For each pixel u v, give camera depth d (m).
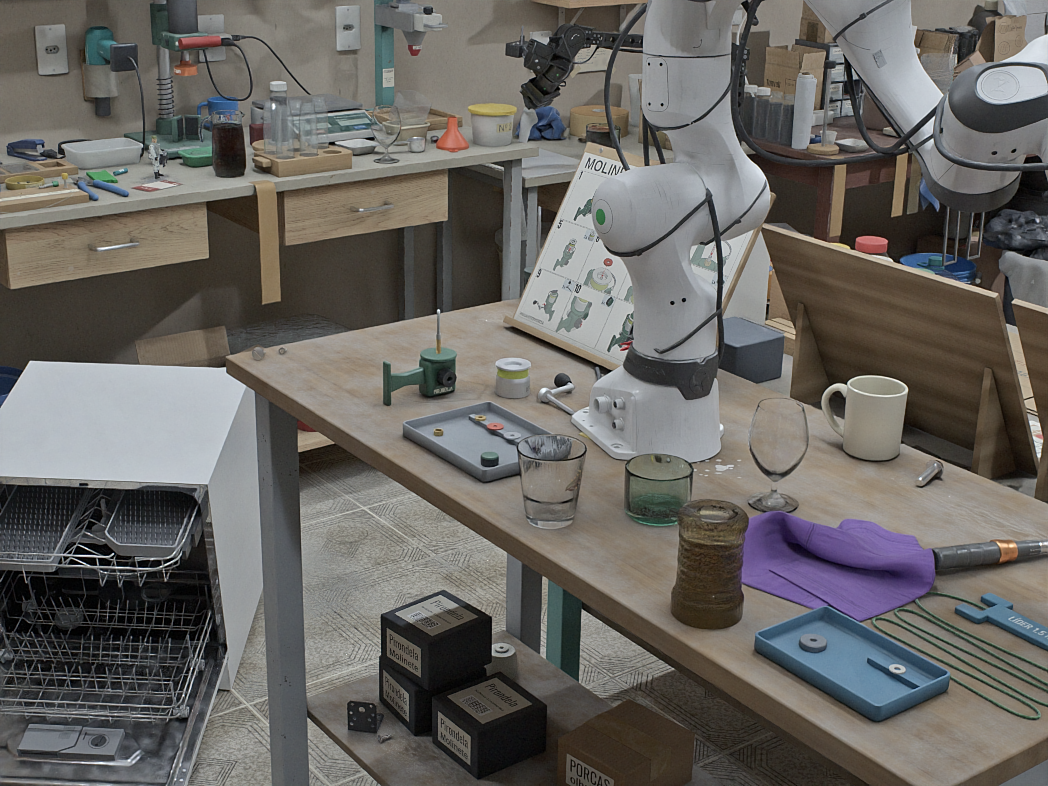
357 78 4.312
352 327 4.550
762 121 4.655
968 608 1.669
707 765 2.889
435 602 2.632
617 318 2.394
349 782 2.818
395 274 4.584
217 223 4.188
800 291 2.340
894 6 1.680
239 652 3.164
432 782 2.450
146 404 3.073
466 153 3.871
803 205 5.547
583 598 1.742
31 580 3.222
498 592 3.513
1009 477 2.174
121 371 3.179
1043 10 6.020
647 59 1.911
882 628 1.641
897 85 1.718
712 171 1.950
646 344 2.018
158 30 3.812
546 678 2.750
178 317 4.203
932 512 1.917
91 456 2.918
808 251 2.251
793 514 1.905
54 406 3.065
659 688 3.140
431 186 3.839
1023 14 5.713
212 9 3.998
